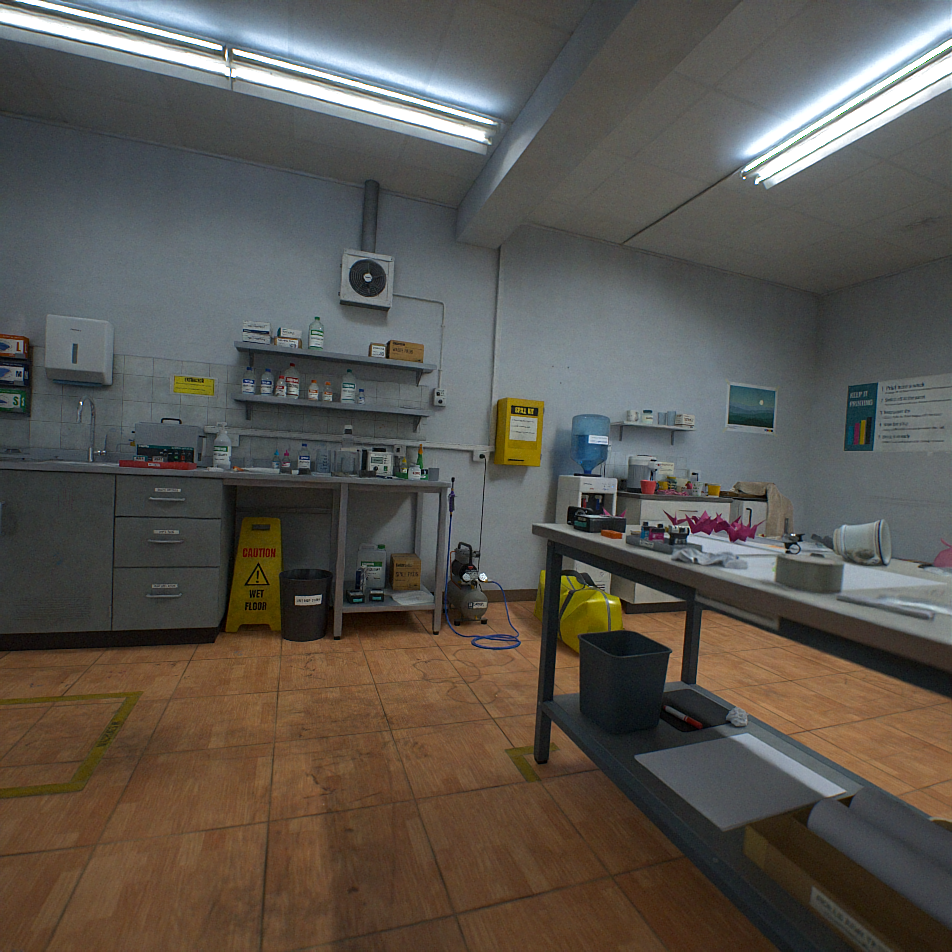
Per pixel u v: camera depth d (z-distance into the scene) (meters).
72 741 1.617
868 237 3.465
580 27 1.928
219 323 3.016
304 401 2.979
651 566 1.126
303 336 3.175
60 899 1.037
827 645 0.788
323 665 2.379
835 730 1.993
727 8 1.577
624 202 3.263
